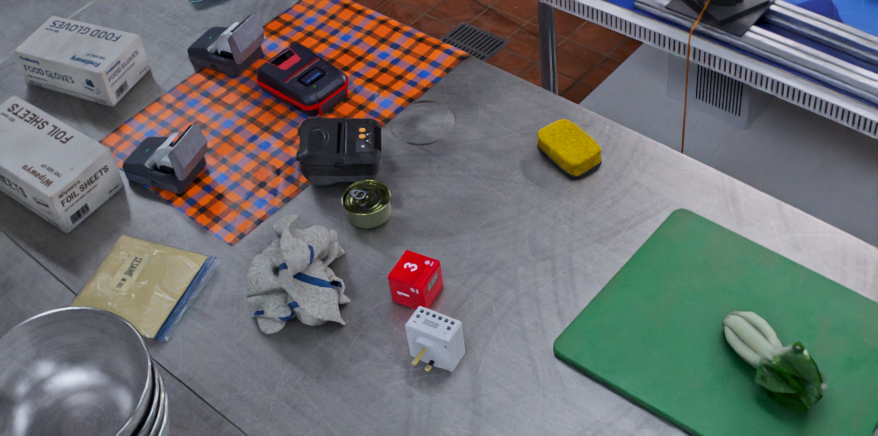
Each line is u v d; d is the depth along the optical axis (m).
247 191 1.915
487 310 1.679
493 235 1.785
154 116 2.087
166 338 1.703
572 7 2.522
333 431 1.555
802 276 1.642
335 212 1.858
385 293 1.724
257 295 1.697
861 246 1.686
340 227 1.832
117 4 2.379
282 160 1.961
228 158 1.980
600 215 1.792
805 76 2.236
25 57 2.148
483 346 1.633
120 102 2.131
